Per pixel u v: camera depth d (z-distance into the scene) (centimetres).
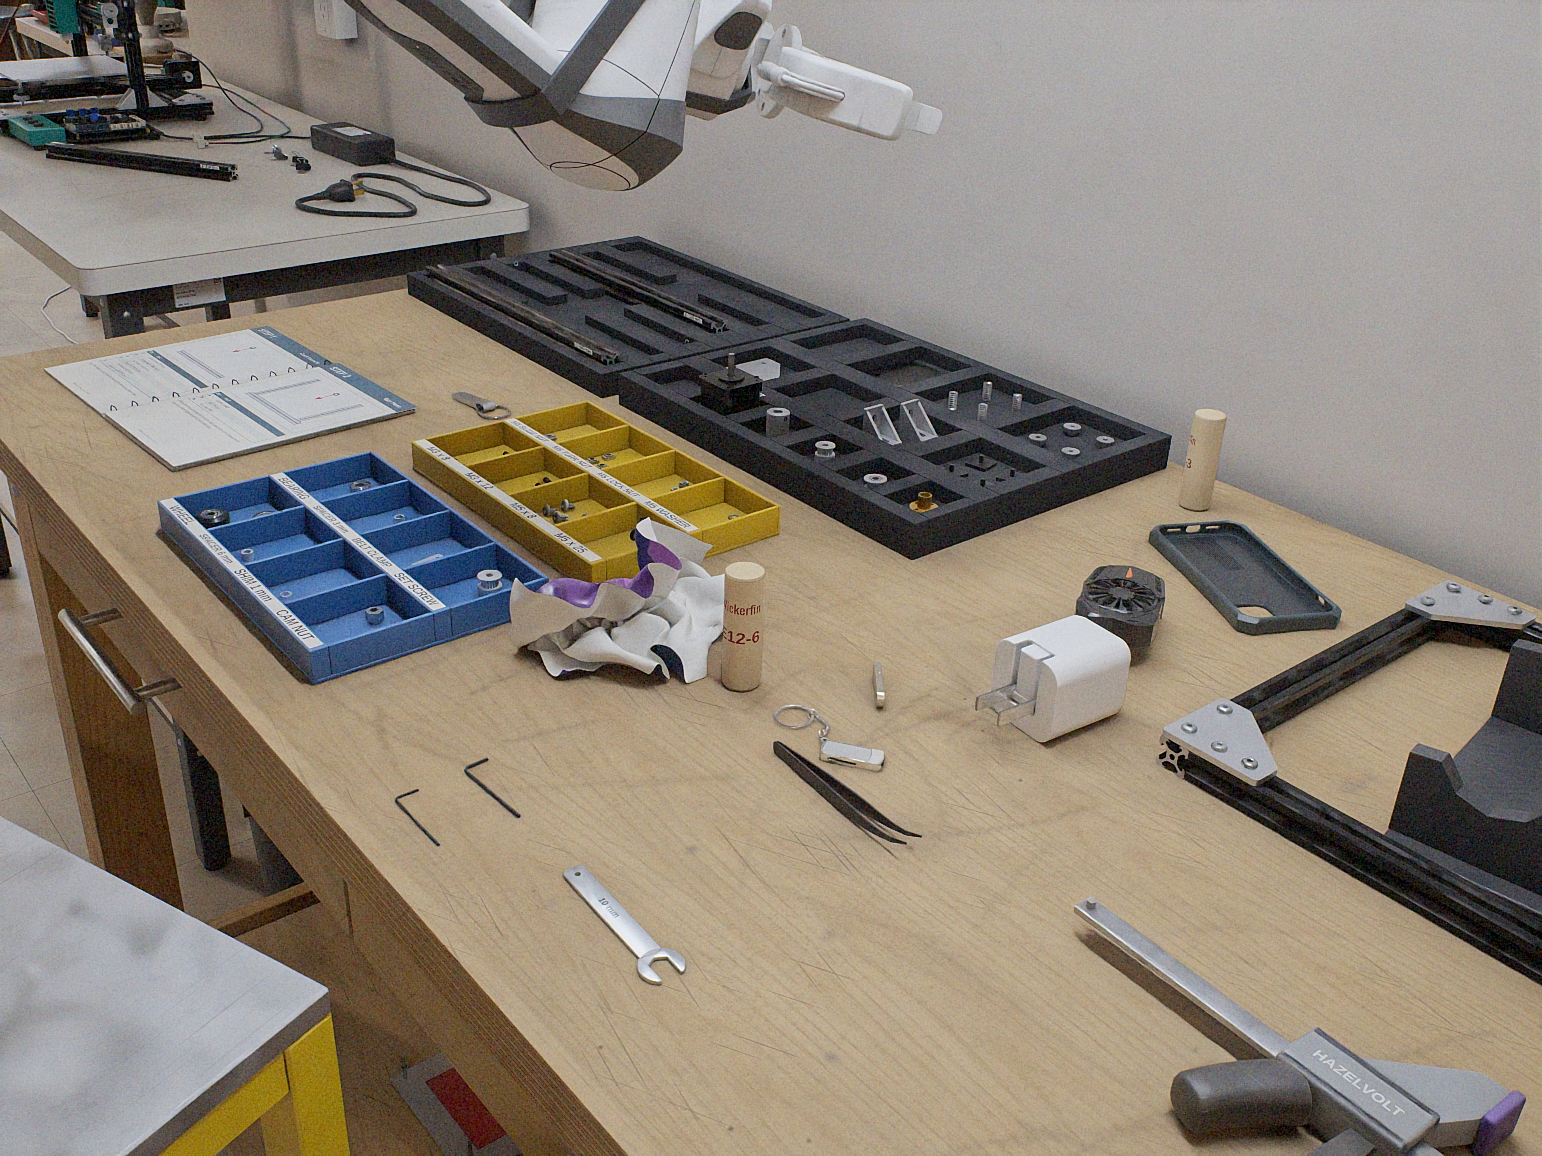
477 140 208.1
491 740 85.2
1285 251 114.8
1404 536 113.4
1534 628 98.5
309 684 89.7
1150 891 75.3
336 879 90.9
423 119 218.9
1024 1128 61.4
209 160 213.5
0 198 189.9
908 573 105.8
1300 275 114.4
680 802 80.6
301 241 178.4
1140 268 125.9
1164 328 125.6
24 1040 67.6
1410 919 74.2
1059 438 125.7
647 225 181.2
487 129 205.1
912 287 148.0
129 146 219.7
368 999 160.2
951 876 75.8
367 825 77.7
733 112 162.6
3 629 265.6
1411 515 112.5
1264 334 118.2
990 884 75.4
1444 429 108.6
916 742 86.6
